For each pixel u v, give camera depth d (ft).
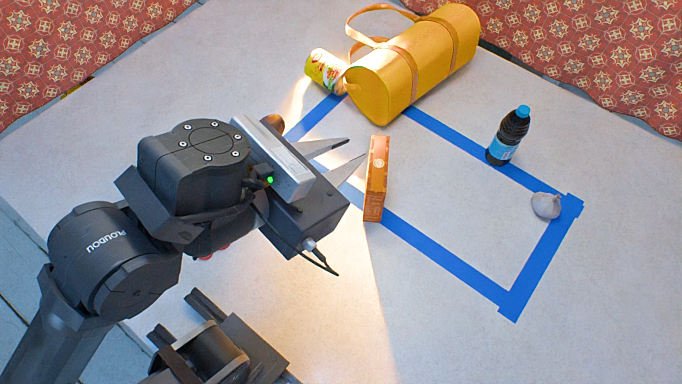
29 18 3.037
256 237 2.924
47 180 3.136
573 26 3.267
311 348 2.568
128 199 0.982
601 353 2.565
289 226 1.275
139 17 3.744
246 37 3.905
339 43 3.875
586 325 2.647
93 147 3.286
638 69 3.146
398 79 3.040
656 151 3.307
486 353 2.561
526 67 3.996
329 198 1.374
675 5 2.760
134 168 1.005
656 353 2.567
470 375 2.500
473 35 3.367
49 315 0.978
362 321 2.650
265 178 1.224
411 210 3.036
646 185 3.154
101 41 3.573
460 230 2.961
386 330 2.624
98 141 3.314
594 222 3.000
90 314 0.969
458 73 3.701
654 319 2.667
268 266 2.822
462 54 3.434
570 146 3.324
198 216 1.010
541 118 3.461
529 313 2.681
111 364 5.016
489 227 2.974
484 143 3.332
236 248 2.883
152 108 3.482
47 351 1.018
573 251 2.890
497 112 3.488
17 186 3.109
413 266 2.829
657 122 3.368
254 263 2.831
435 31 3.207
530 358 2.549
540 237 2.940
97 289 0.930
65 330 0.982
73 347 1.012
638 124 6.859
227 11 4.082
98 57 3.634
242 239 2.916
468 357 2.549
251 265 2.824
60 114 3.445
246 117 1.271
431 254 2.871
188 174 0.938
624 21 3.049
